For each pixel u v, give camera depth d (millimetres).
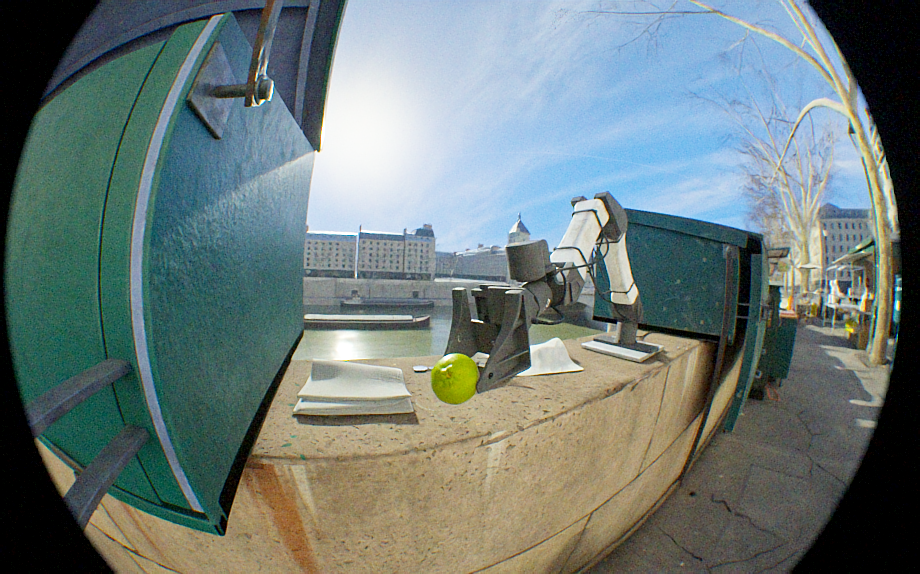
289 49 433
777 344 1402
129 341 72
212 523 80
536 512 348
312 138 663
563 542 408
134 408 68
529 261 381
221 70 101
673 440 626
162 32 187
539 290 397
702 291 688
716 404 989
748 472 602
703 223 670
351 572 217
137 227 75
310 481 210
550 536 380
